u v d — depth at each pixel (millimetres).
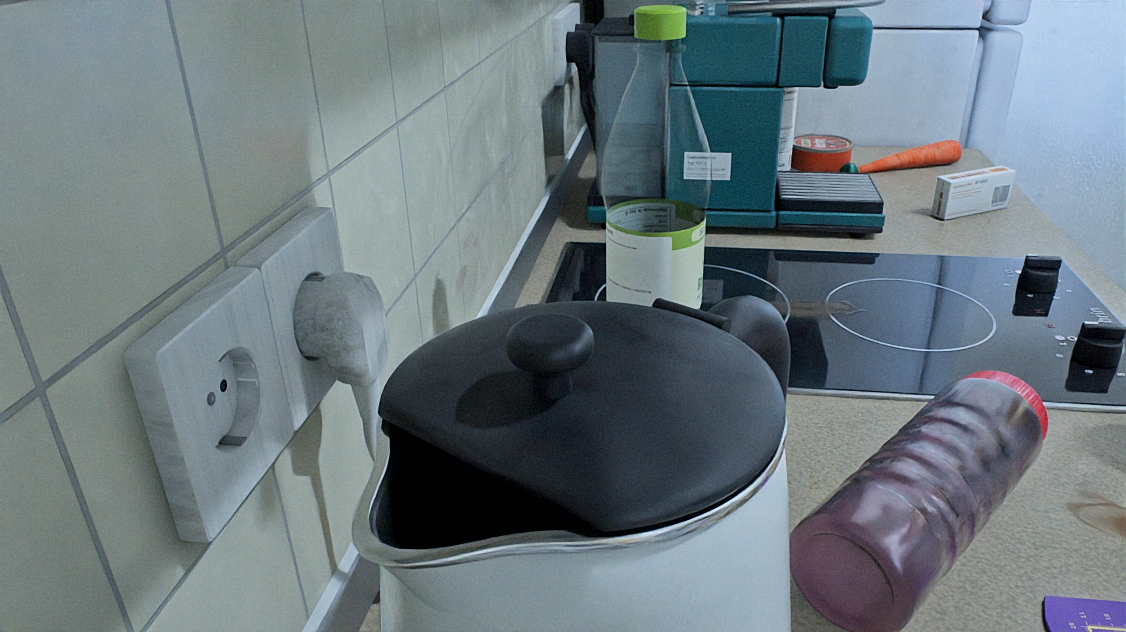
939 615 442
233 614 338
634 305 288
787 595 251
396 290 508
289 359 352
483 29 675
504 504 338
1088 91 1778
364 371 366
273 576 370
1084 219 1902
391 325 502
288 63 361
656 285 536
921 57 1192
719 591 212
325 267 382
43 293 230
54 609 240
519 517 346
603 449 209
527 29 841
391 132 486
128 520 271
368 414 389
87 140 244
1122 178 1848
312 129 387
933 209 977
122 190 261
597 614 202
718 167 904
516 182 826
